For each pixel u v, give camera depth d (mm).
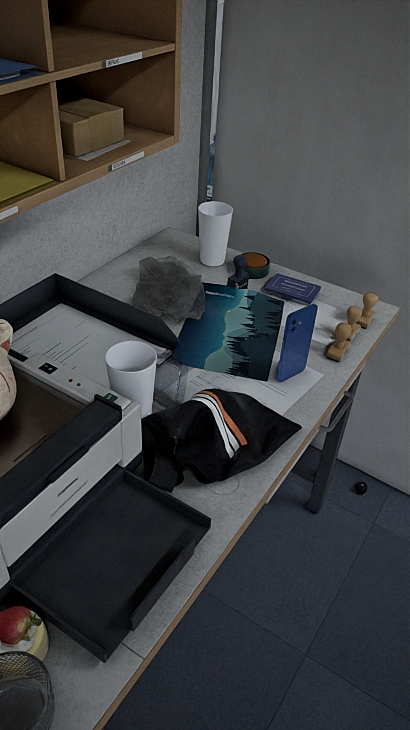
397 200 1461
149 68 928
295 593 1650
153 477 904
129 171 1448
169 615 778
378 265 1581
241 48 1498
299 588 1663
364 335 1300
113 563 817
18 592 760
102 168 849
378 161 1440
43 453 760
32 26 685
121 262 1498
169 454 991
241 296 1365
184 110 1544
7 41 718
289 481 1965
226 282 1447
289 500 1903
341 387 1159
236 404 1014
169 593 803
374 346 1286
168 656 1497
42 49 695
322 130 1483
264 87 1516
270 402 1114
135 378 949
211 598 1626
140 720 1378
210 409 975
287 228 1691
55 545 827
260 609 1608
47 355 1178
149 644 747
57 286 1336
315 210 1609
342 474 2000
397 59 1300
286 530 1813
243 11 1447
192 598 809
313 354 1237
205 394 987
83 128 851
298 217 1651
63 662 724
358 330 1291
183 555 800
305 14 1365
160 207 1623
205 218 1416
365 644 1546
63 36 880
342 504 1901
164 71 916
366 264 1601
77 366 1156
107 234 1470
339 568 1718
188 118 1573
